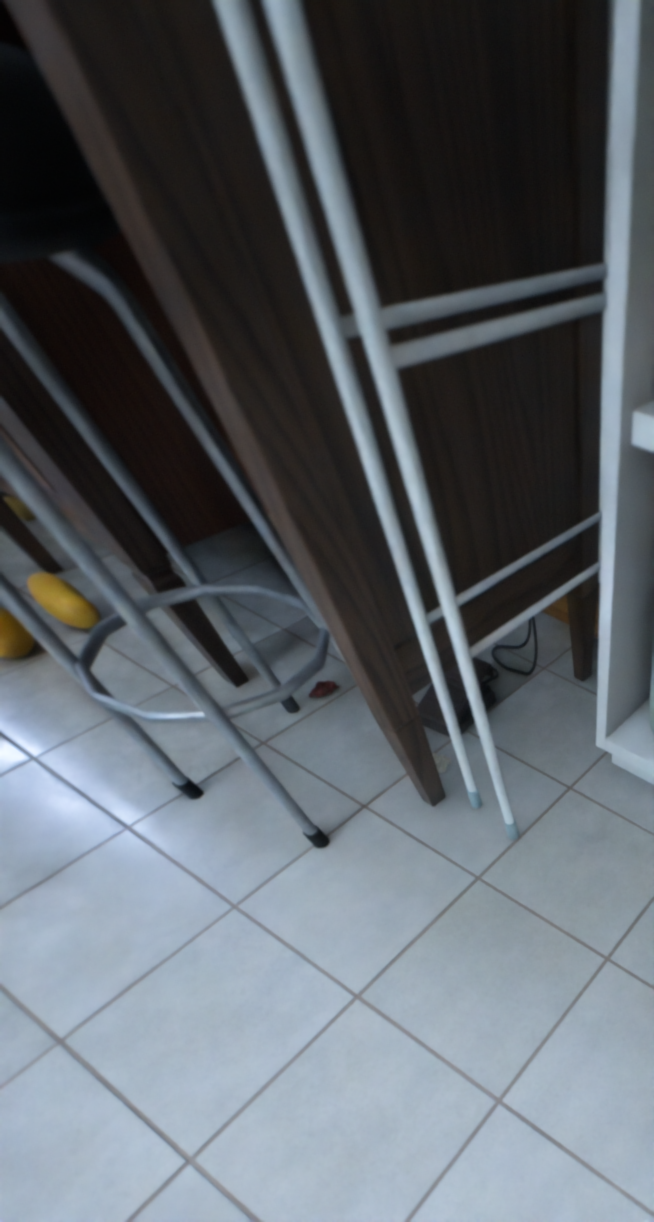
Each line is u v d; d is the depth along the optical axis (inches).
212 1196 15.89
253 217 9.54
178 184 8.51
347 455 13.02
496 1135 17.44
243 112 8.80
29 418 16.74
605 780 26.07
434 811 24.15
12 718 24.76
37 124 8.59
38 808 22.36
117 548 20.48
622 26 8.29
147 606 19.23
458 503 16.47
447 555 17.20
